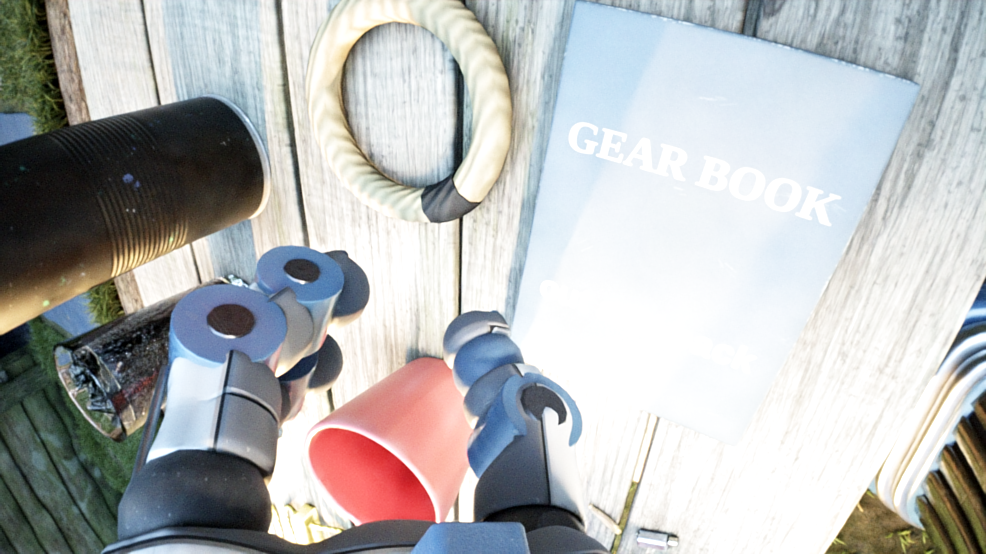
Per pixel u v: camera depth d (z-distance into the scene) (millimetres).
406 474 380
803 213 222
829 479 287
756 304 249
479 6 257
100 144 273
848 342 250
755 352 259
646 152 241
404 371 360
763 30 210
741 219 235
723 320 260
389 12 257
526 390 145
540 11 246
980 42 175
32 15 1030
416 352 389
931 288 222
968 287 215
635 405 306
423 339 379
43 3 1080
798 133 210
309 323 120
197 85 368
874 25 191
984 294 729
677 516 349
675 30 213
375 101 308
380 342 401
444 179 295
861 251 230
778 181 221
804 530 309
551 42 250
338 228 367
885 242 224
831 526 299
